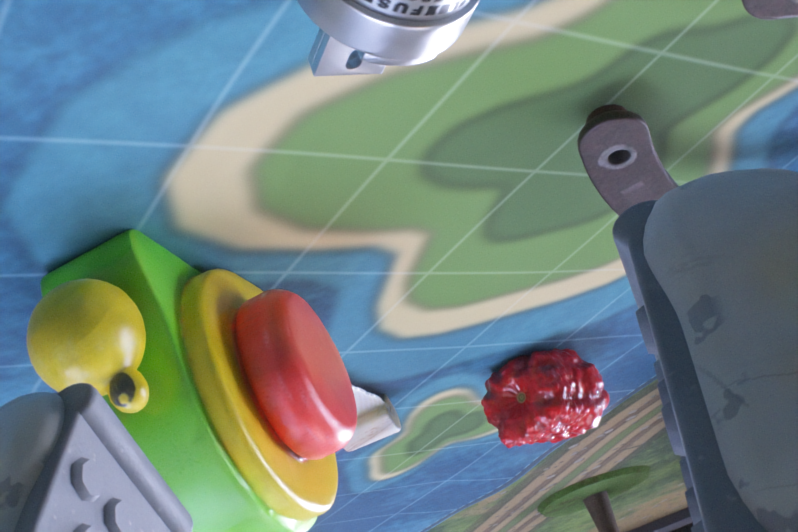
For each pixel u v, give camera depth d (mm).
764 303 55
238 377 240
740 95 273
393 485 503
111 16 179
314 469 259
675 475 733
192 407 228
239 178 235
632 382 469
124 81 195
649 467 673
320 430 243
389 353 354
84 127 203
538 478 599
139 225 239
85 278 236
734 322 55
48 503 69
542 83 239
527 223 300
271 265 276
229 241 258
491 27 216
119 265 234
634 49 239
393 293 314
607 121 244
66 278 237
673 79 256
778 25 248
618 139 250
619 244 67
